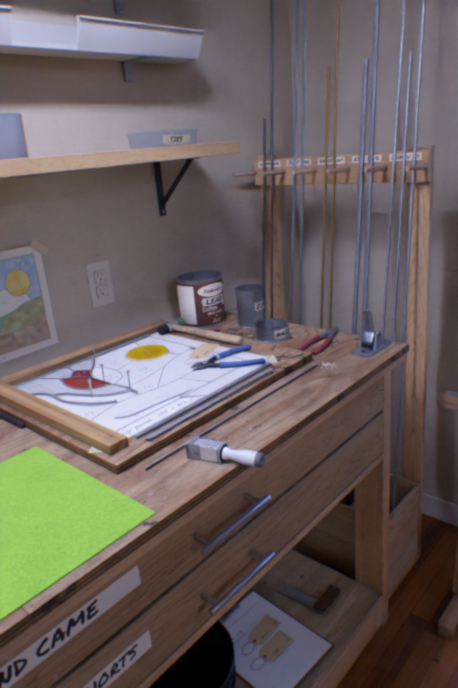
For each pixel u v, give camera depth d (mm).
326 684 1378
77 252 1374
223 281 1798
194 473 870
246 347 1303
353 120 1797
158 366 1262
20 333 1289
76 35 1266
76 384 1191
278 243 1845
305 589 1607
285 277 2053
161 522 769
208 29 1581
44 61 1235
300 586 1619
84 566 693
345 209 1913
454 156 1625
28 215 1263
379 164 1508
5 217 1224
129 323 1533
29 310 1297
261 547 1055
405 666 1487
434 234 1734
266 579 1655
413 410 1692
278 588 1607
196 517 895
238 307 1527
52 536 749
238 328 1535
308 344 1349
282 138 1911
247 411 1056
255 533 1032
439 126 1628
